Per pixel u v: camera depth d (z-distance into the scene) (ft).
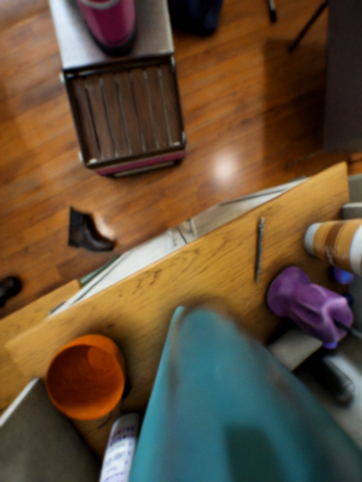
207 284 0.919
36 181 2.848
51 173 2.869
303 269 1.019
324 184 0.941
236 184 3.494
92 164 2.092
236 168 3.435
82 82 2.029
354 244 0.675
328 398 0.911
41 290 3.176
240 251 0.920
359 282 1.021
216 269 0.913
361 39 1.917
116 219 3.199
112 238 3.246
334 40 2.252
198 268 0.893
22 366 0.818
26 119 2.662
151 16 2.069
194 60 2.952
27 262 3.045
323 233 0.845
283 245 0.962
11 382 1.877
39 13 2.440
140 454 0.395
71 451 0.866
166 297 0.890
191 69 2.970
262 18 3.014
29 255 3.031
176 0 2.470
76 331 0.837
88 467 0.927
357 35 1.953
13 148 2.699
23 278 3.080
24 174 2.795
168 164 2.942
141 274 0.845
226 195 3.498
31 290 3.142
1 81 2.506
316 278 1.050
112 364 0.866
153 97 2.200
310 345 0.923
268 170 3.564
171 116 2.280
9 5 2.339
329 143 2.525
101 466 1.015
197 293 0.918
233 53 3.041
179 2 2.474
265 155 3.494
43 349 0.822
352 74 2.074
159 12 2.076
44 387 0.848
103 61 1.916
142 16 2.052
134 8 1.854
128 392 0.914
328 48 2.361
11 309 3.134
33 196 2.879
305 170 3.719
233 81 3.129
